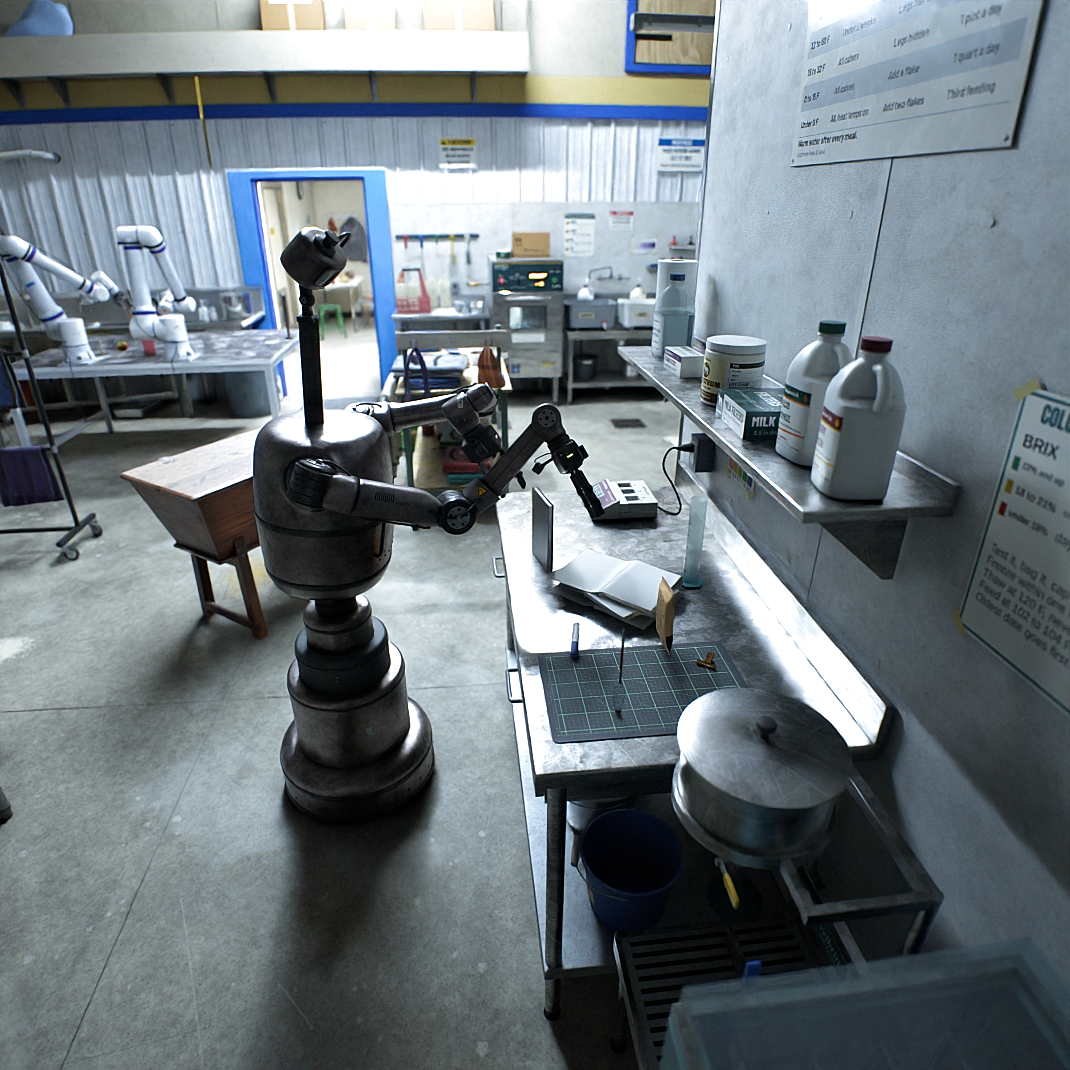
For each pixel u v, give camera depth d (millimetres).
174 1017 1660
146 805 2275
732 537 2006
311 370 1779
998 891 1032
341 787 2129
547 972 1568
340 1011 1684
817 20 1414
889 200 1229
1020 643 972
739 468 1983
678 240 6852
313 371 1782
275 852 2114
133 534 4175
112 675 2913
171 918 1905
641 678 1514
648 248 6855
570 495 2463
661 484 4897
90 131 5913
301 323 1727
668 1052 840
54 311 4592
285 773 2220
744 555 1923
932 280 1129
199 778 2389
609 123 6351
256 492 1811
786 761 1056
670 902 1727
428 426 4991
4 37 5296
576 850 1671
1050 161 878
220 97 5911
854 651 1427
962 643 1101
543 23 5930
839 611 1481
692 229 6819
